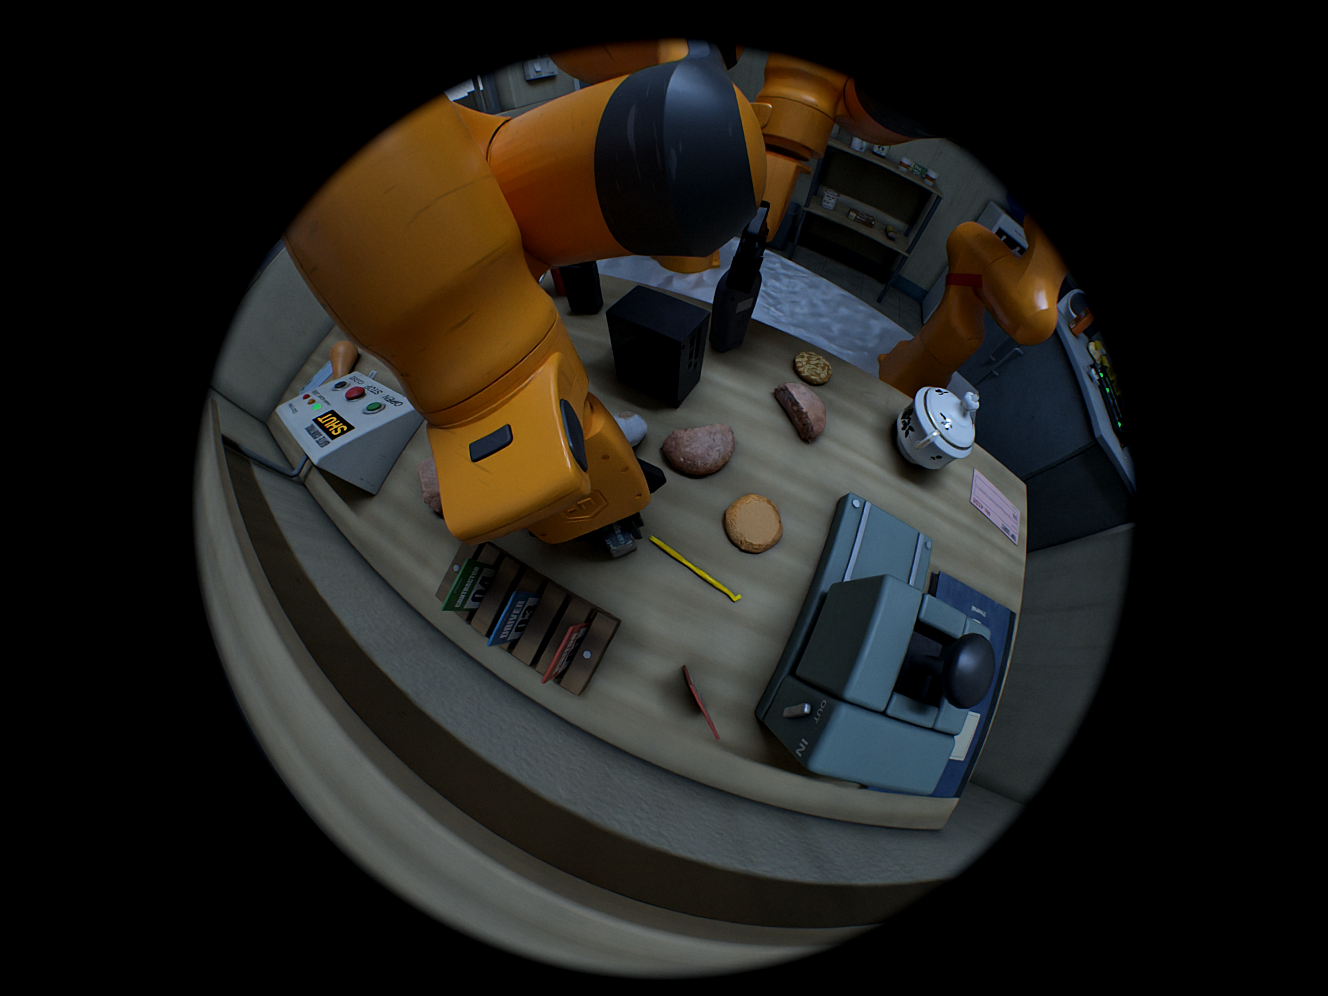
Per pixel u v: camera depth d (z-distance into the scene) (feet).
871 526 1.131
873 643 0.641
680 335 1.003
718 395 1.411
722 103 0.185
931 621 0.650
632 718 1.020
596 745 0.961
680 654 1.092
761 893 0.420
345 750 0.248
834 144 2.801
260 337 1.111
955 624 0.643
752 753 0.973
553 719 0.999
